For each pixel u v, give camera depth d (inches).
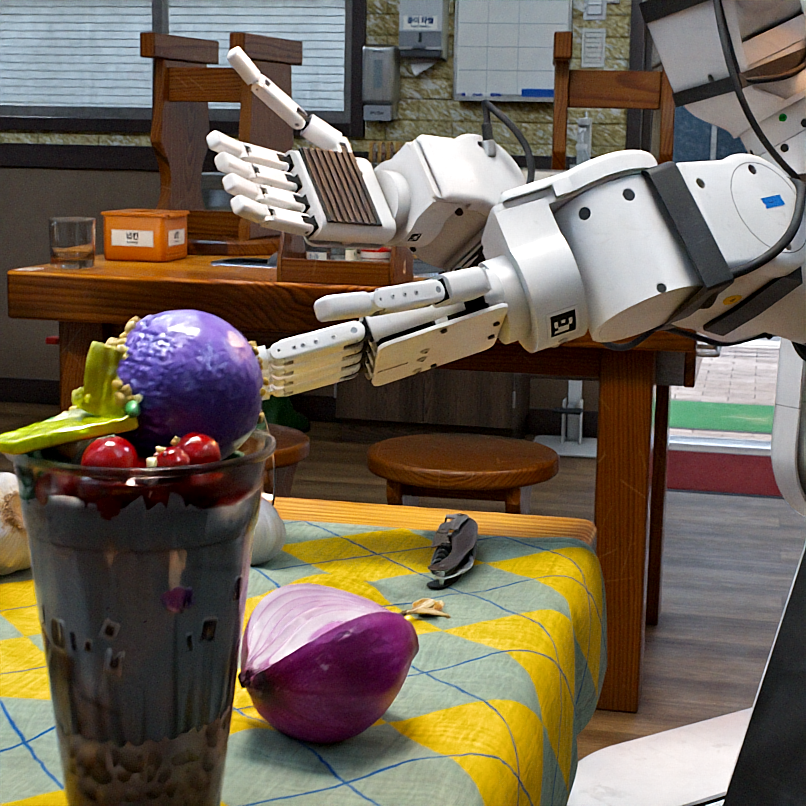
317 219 48.90
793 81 56.69
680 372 105.88
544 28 195.13
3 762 24.56
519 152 198.66
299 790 23.78
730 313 40.15
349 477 175.99
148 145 209.19
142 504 20.09
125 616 20.52
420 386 191.47
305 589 26.30
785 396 54.99
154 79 125.68
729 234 37.05
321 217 48.75
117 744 21.05
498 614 32.65
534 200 37.01
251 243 124.51
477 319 35.97
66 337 110.27
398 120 201.68
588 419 201.49
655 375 103.80
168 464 20.10
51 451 21.12
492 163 52.92
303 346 35.15
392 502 102.31
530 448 106.50
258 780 24.09
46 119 210.85
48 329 216.37
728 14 54.86
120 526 20.15
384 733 26.11
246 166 47.61
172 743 21.19
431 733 26.10
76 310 107.24
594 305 37.02
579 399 196.24
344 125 202.15
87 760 21.27
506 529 39.96
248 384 21.41
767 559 145.29
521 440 109.22
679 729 62.74
